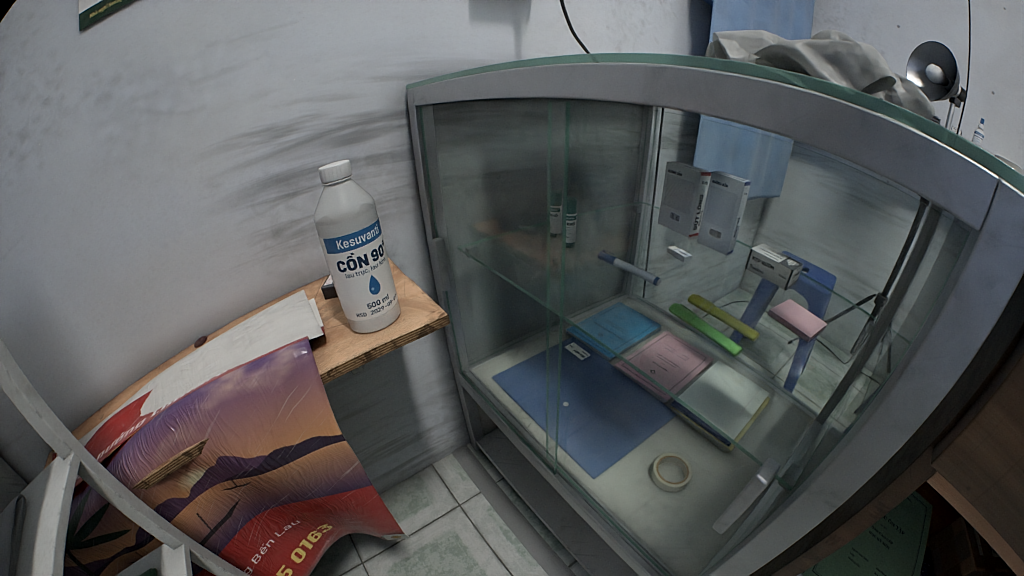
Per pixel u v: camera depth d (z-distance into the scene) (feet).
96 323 0.846
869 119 0.315
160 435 0.833
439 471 3.233
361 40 1.041
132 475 0.754
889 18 1.475
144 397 0.964
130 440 0.782
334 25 0.908
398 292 1.548
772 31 1.986
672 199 2.184
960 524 1.032
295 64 0.936
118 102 0.431
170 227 0.976
